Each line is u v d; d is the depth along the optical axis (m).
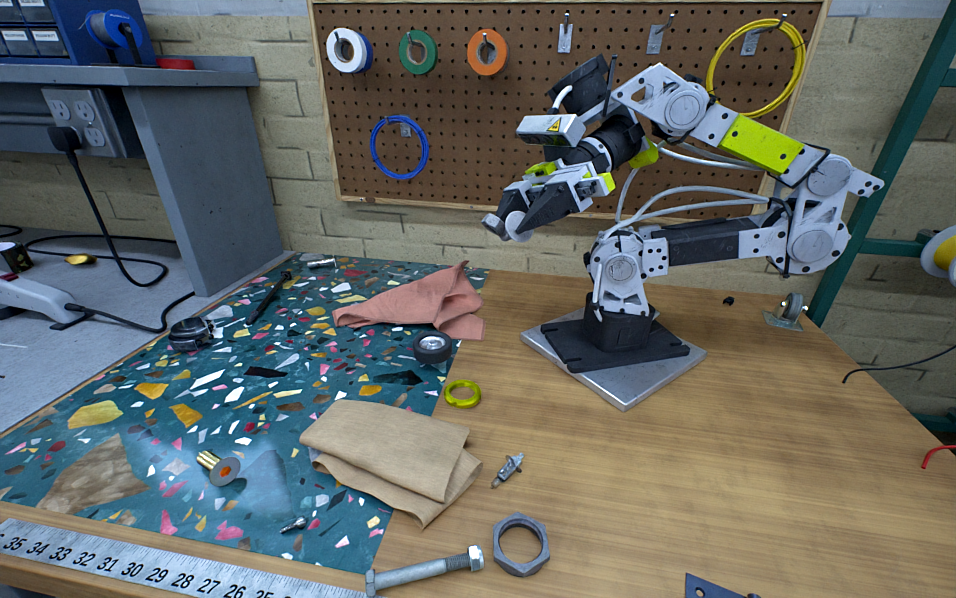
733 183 0.770
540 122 0.472
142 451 0.471
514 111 0.776
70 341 0.663
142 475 0.443
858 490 0.448
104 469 0.449
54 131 0.641
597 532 0.399
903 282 0.828
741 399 0.577
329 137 0.856
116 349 0.647
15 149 0.761
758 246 0.524
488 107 0.780
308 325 0.723
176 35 0.842
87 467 0.450
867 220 0.735
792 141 0.460
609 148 0.506
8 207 1.132
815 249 0.501
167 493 0.425
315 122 0.877
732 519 0.414
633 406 0.559
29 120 0.707
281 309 0.771
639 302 0.614
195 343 0.638
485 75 0.689
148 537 0.384
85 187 0.691
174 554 0.370
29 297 0.681
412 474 0.419
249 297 0.810
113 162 1.008
